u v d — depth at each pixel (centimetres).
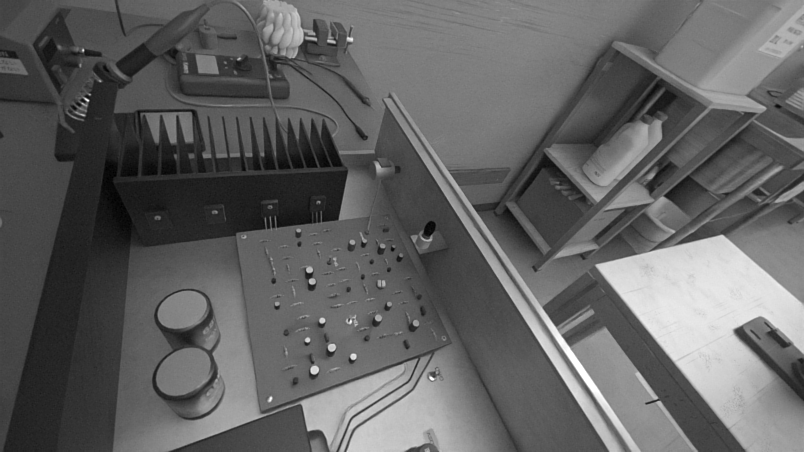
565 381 22.4
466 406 30.4
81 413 18.9
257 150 32.5
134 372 25.2
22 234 31.1
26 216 32.3
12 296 27.7
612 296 45.2
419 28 87.0
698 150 130.3
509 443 29.4
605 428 21.0
